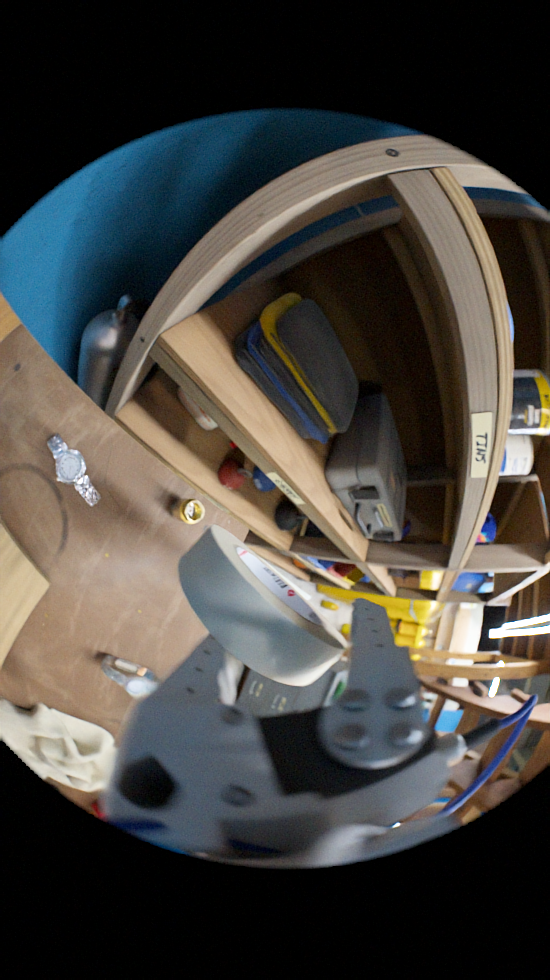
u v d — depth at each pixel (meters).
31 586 0.100
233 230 0.095
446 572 0.616
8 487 0.095
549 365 0.231
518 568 0.409
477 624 2.712
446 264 0.075
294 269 0.395
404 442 0.801
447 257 0.069
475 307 0.092
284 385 0.366
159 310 0.183
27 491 0.116
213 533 0.090
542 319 0.162
